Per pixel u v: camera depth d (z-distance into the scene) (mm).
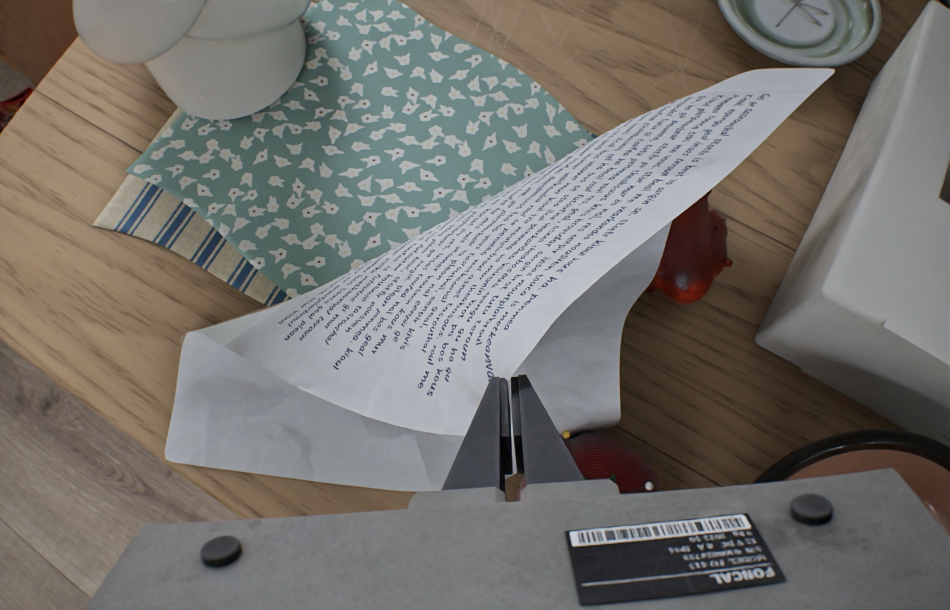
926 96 293
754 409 344
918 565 89
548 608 93
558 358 312
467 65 406
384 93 403
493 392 185
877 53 401
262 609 99
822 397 344
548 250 236
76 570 1045
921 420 313
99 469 1091
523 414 170
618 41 408
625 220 232
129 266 379
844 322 279
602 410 305
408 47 411
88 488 1082
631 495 115
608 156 289
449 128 394
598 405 304
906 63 313
